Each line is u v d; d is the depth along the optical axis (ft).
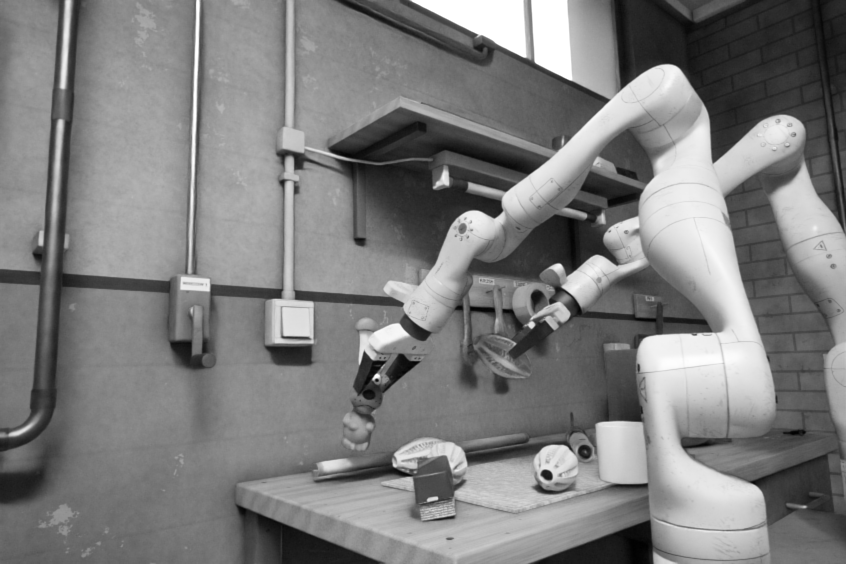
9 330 2.924
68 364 3.071
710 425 1.595
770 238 7.744
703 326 8.000
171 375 3.400
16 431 2.680
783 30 7.805
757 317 7.796
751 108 8.045
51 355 2.798
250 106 3.944
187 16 3.733
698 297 1.884
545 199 2.757
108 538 3.092
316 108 4.291
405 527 2.468
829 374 3.105
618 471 3.145
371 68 4.684
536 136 6.026
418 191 4.853
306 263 4.077
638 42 7.780
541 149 4.560
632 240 3.707
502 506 2.715
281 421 3.810
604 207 5.503
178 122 3.611
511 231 3.006
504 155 4.544
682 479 1.563
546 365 5.671
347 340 4.219
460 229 2.930
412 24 4.931
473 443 4.278
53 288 2.835
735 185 3.497
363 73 4.624
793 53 7.692
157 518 3.258
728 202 8.190
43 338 2.787
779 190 3.539
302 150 4.032
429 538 2.301
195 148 3.568
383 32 4.817
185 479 3.380
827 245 3.201
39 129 3.117
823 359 7.188
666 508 1.606
